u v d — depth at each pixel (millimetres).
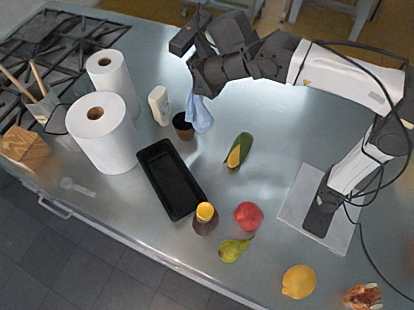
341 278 647
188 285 1447
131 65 1063
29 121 982
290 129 895
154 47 1124
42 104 776
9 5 2031
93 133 636
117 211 740
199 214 591
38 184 781
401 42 2683
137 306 1385
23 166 782
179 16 2826
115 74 725
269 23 2766
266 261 673
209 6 2533
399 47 2629
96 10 1303
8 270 1453
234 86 1000
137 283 1448
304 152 847
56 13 1244
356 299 562
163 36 1166
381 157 453
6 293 1381
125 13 2878
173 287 1441
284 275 620
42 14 1279
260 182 790
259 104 953
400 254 674
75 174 801
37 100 851
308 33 2685
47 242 1554
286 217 723
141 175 801
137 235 706
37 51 1218
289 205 741
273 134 883
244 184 786
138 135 879
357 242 695
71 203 751
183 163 772
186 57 1088
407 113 344
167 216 734
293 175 803
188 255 680
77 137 630
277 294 631
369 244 691
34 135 760
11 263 1476
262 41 465
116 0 3048
